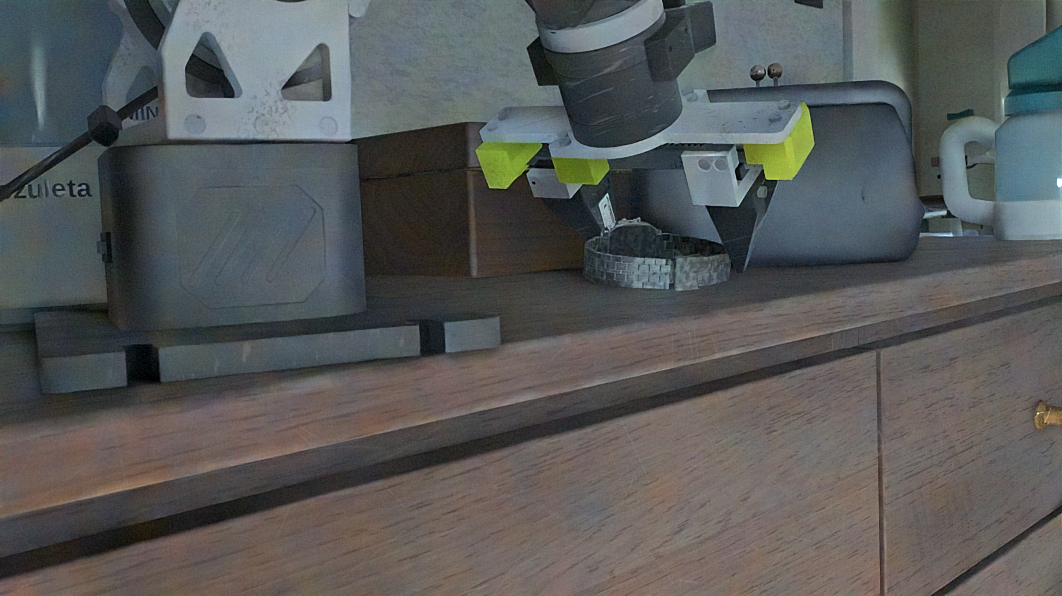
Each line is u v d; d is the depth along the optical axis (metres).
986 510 0.642
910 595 0.566
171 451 0.241
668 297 0.467
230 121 0.319
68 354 0.261
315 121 0.336
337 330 0.292
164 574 0.257
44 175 0.435
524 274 0.707
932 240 0.996
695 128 0.462
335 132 0.340
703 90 0.490
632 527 0.390
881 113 0.656
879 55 6.097
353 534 0.297
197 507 0.283
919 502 0.571
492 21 0.952
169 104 0.308
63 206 0.438
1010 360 0.665
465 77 0.930
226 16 0.318
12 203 0.432
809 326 0.451
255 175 0.324
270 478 0.299
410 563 0.313
